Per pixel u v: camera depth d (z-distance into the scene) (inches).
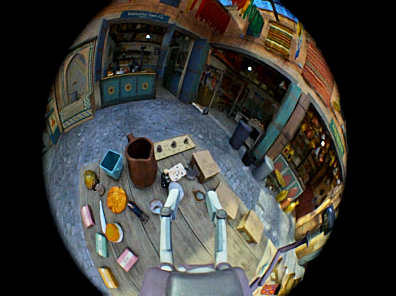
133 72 70.69
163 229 2.16
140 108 85.19
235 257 9.40
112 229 5.87
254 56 54.39
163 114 90.51
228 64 118.00
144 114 80.12
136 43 75.79
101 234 5.12
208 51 90.81
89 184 7.53
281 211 55.72
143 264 5.80
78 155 25.83
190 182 17.58
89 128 42.06
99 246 3.30
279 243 31.33
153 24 37.33
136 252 6.62
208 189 17.84
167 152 19.55
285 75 37.69
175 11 32.92
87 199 6.49
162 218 2.75
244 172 74.72
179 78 121.75
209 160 19.19
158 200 11.62
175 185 13.58
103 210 7.66
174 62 121.61
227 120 147.42
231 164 75.46
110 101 66.75
